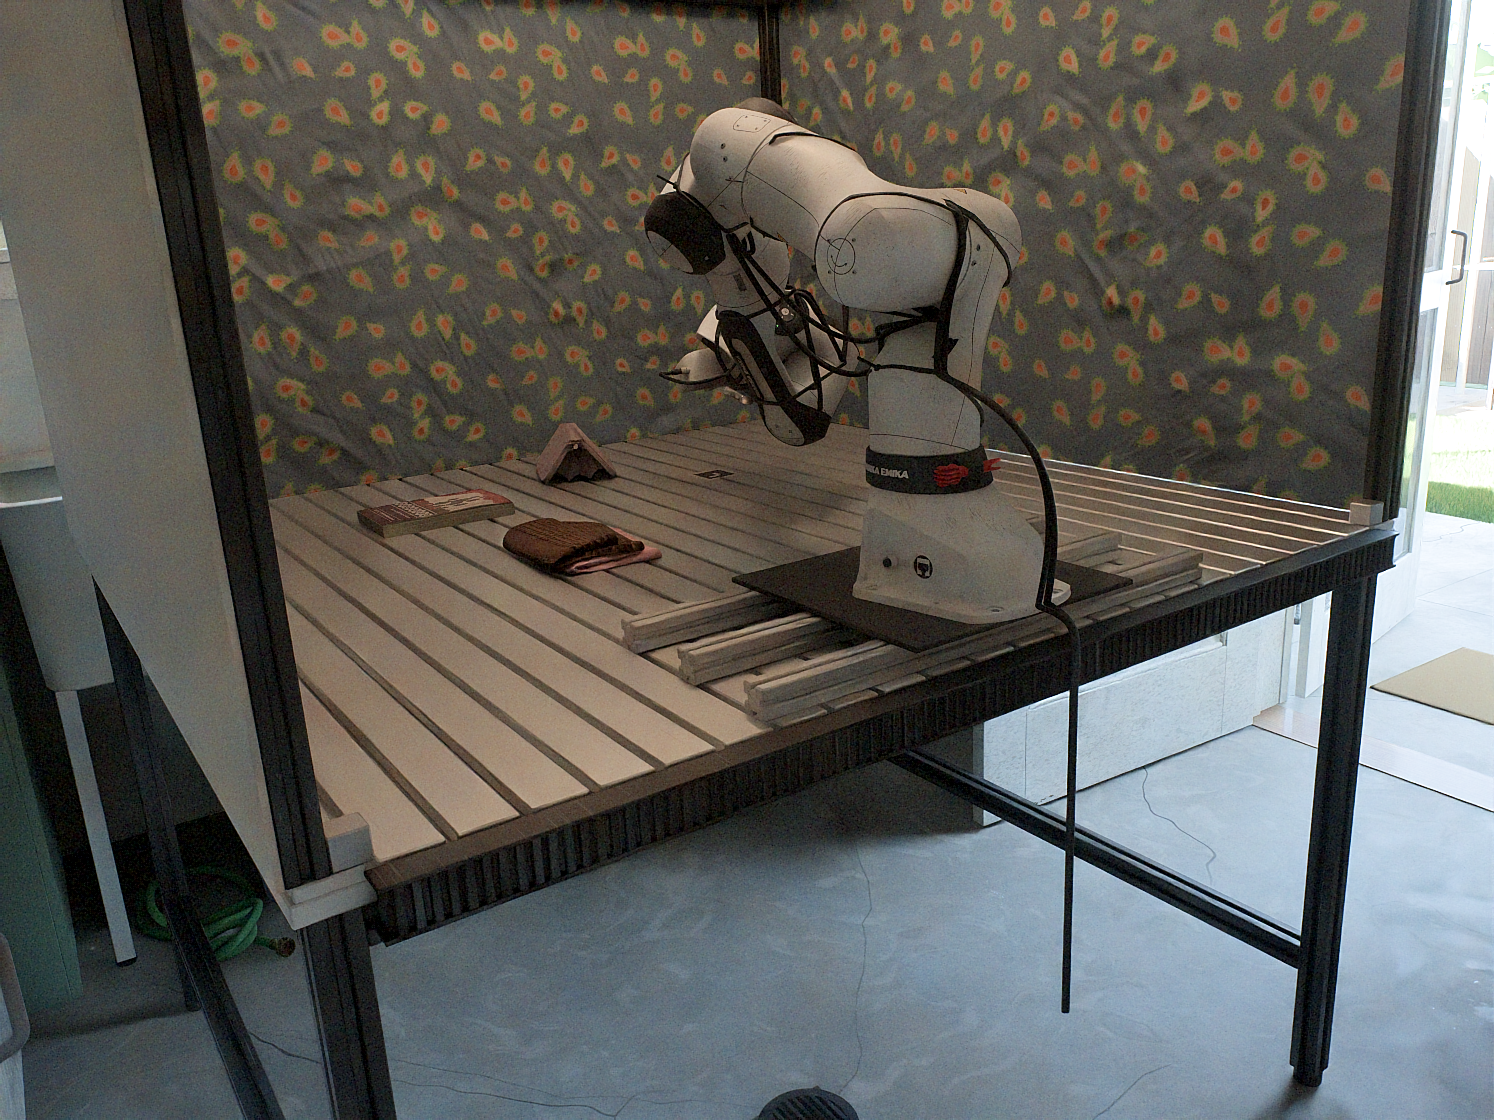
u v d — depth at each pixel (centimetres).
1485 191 681.5
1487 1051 176.3
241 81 181.7
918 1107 171.5
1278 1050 178.9
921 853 239.3
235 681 72.9
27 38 96.6
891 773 274.1
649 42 218.2
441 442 211.3
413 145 198.1
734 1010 194.8
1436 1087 169.9
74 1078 187.4
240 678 72.6
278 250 189.6
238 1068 154.7
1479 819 240.4
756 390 162.1
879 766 277.9
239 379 69.1
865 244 103.4
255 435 70.3
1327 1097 169.1
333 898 78.9
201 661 84.2
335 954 81.8
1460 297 733.6
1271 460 161.3
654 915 222.9
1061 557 132.4
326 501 192.9
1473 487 494.1
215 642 76.7
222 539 70.4
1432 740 275.5
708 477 194.9
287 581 148.2
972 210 111.4
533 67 206.9
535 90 207.9
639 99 219.3
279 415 194.8
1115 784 263.1
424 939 219.3
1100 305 179.7
